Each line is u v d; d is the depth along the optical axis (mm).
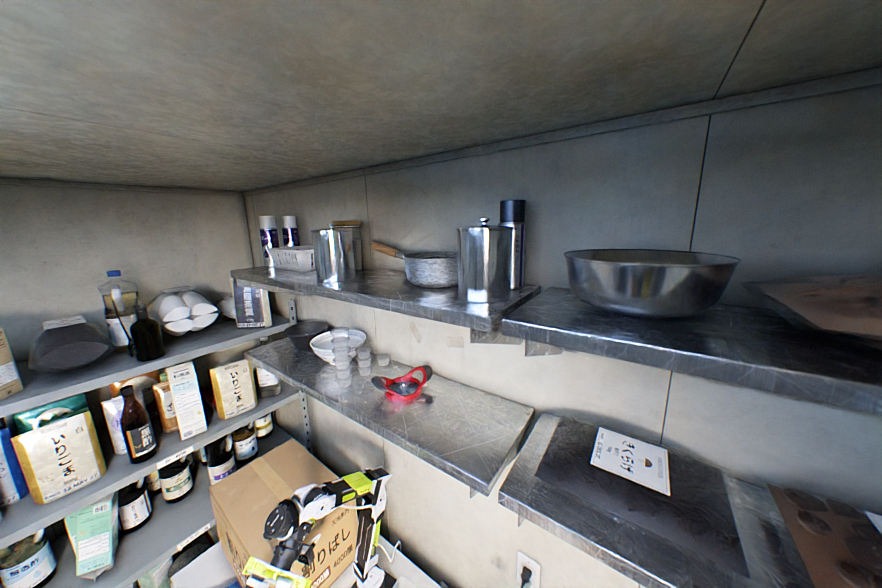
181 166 932
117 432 1122
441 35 316
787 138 475
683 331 424
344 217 1163
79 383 922
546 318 496
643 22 304
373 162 951
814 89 446
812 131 459
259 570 738
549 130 662
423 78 409
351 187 1108
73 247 1177
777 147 483
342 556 1101
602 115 575
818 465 519
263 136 649
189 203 1457
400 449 1213
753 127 494
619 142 604
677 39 335
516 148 727
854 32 331
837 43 352
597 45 342
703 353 354
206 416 1352
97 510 1022
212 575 1121
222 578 1110
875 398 281
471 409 821
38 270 1114
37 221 1102
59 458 953
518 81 425
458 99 482
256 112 513
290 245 1293
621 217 625
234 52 337
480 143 756
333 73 389
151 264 1367
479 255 579
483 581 1063
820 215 469
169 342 1239
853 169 443
